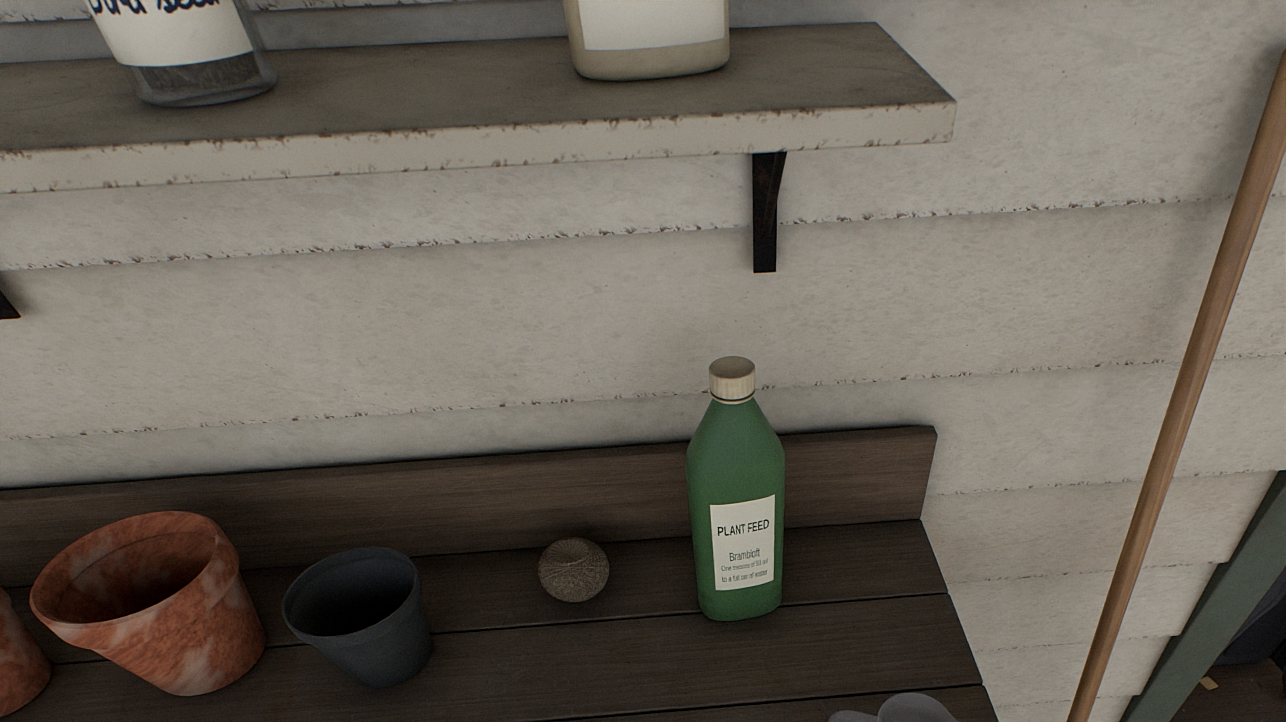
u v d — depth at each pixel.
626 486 0.775
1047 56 0.552
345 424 0.734
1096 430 0.813
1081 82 0.565
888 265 0.660
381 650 0.650
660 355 0.699
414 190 0.577
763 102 0.391
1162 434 0.725
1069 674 1.167
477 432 0.752
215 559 0.635
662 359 0.702
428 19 0.507
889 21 0.530
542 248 0.626
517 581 0.791
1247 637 1.693
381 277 0.631
